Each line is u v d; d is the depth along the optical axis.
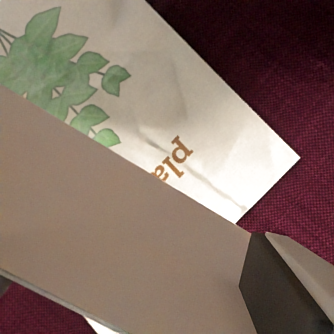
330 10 0.214
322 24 0.214
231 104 0.215
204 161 0.215
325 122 0.208
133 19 0.227
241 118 0.213
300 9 0.217
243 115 0.213
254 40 0.219
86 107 0.227
